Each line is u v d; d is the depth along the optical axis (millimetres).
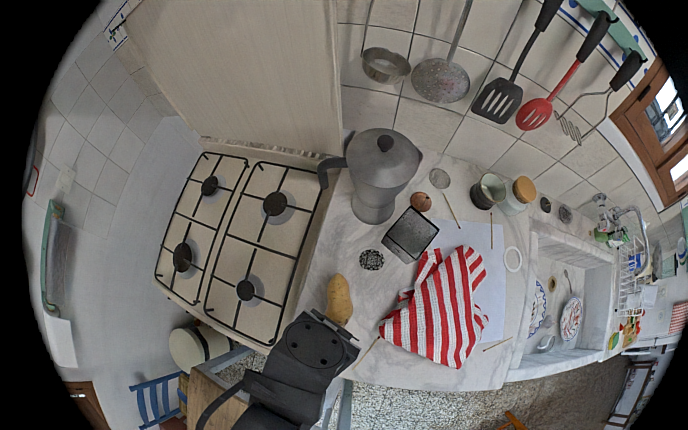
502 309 412
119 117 358
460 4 173
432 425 974
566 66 168
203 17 174
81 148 208
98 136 281
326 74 310
